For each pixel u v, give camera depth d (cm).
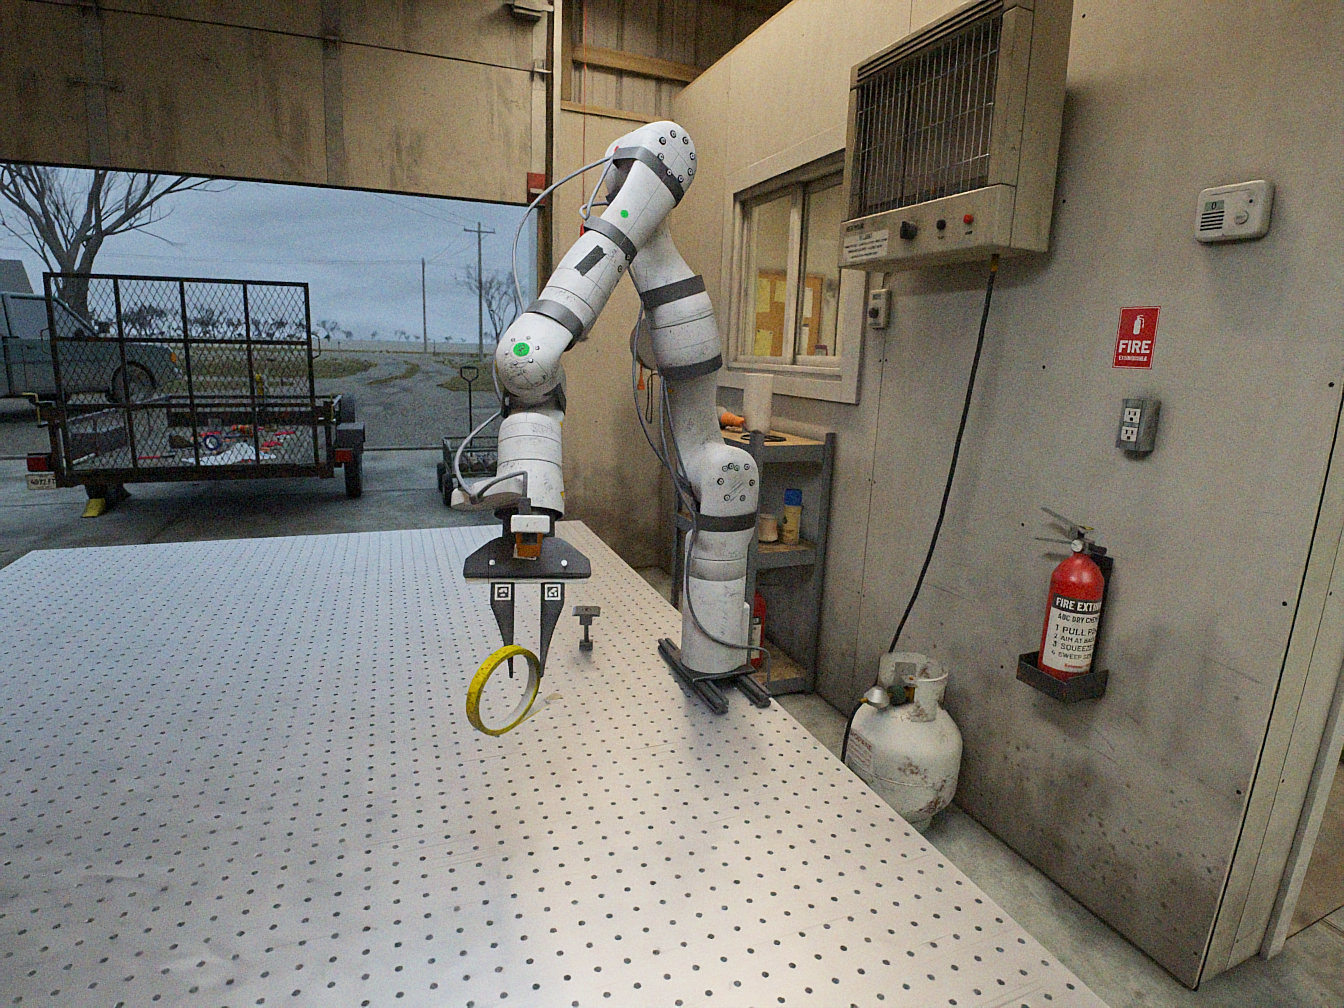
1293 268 118.3
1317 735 135.9
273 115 294.6
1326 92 111.5
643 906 62.0
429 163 321.7
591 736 89.8
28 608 122.0
